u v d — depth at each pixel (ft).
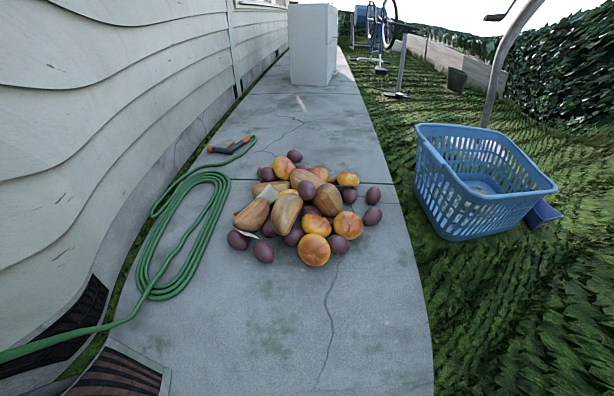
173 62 2.932
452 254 2.253
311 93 6.058
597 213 2.559
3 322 1.119
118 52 1.672
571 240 2.147
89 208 1.691
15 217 1.101
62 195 1.302
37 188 1.168
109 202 2.045
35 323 1.192
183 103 3.500
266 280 2.177
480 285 1.977
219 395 1.364
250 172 3.449
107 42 1.536
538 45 6.365
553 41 6.050
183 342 1.688
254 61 7.076
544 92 6.111
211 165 3.565
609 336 1.480
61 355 1.312
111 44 1.575
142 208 2.688
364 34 21.820
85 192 1.597
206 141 4.220
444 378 1.354
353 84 6.728
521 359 1.326
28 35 1.180
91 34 1.423
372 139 4.113
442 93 6.538
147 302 1.932
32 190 1.151
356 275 2.193
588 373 1.311
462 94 6.968
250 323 1.867
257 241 2.521
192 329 1.791
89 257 1.612
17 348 0.916
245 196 3.060
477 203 1.810
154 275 2.174
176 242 2.509
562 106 5.635
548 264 1.952
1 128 1.075
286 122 4.692
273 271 2.249
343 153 3.770
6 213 1.082
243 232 2.357
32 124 1.149
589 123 5.185
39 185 1.176
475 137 2.782
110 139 1.964
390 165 3.533
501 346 1.405
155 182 2.958
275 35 9.705
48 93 1.215
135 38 1.863
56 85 1.228
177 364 1.516
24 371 1.203
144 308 1.877
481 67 7.003
